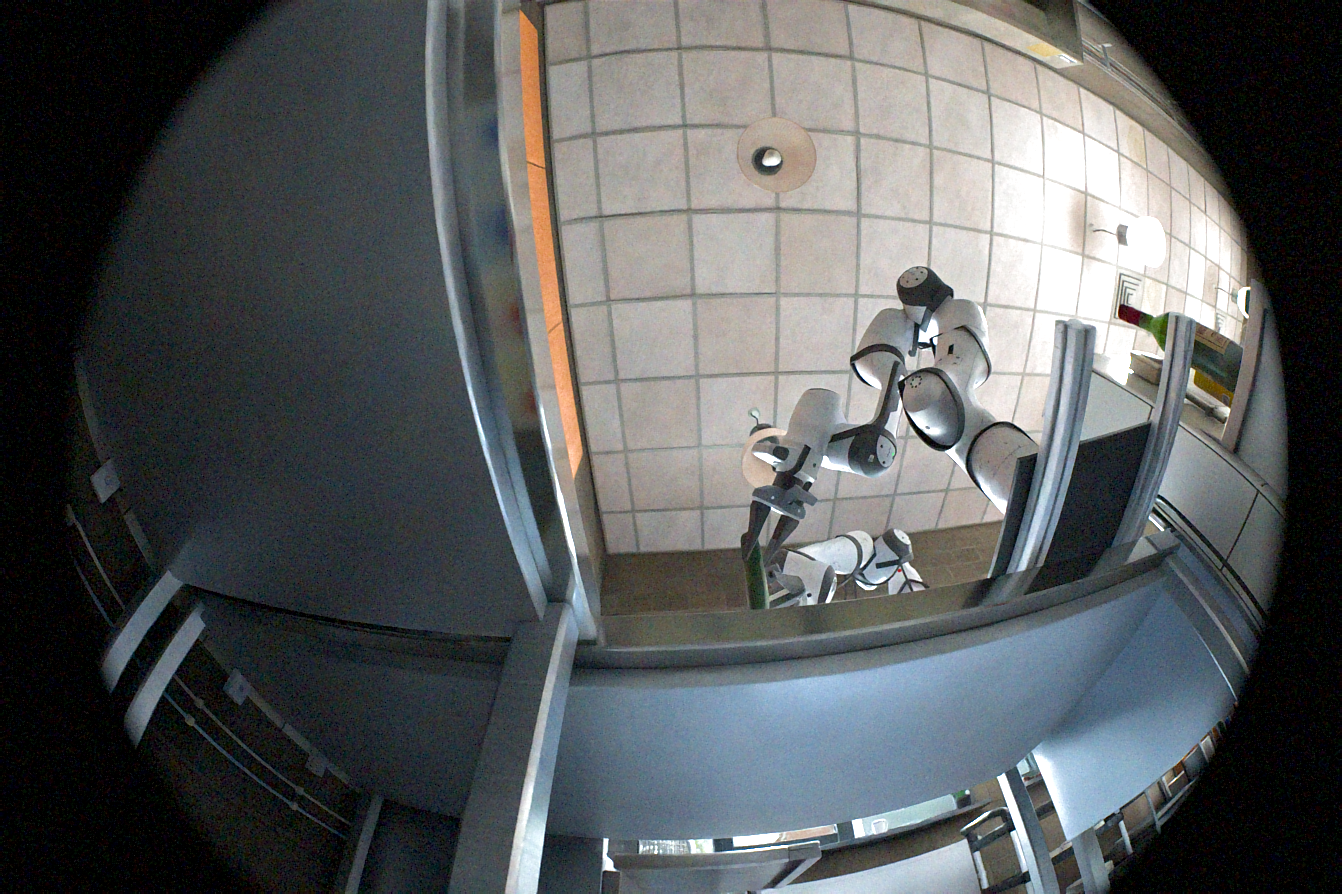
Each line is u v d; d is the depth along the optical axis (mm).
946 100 2196
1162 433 310
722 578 3791
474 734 415
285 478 248
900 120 2328
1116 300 2805
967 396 641
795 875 749
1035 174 2373
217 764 326
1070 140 2145
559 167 2556
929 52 2005
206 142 122
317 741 520
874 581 1270
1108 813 334
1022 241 2679
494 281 214
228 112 117
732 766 443
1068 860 1103
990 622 361
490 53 152
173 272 162
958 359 691
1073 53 817
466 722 400
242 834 294
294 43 107
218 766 326
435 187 170
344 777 635
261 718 475
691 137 2475
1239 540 235
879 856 1630
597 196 2663
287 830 405
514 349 233
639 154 2531
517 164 199
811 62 2163
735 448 3608
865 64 2133
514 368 238
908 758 476
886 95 2241
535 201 1303
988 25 923
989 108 2165
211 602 376
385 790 615
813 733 405
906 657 349
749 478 2890
